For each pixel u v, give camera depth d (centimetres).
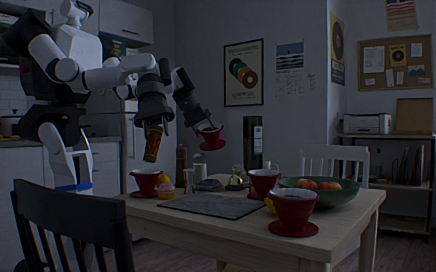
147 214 95.6
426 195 289.9
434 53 280.6
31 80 122.8
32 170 196.9
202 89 361.0
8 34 104.1
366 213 90.9
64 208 54.0
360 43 320.1
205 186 122.9
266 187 107.0
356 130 285.7
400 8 295.6
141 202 105.2
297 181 101.5
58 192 55.4
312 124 287.6
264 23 312.0
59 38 115.8
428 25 281.8
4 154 182.0
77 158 134.3
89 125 251.9
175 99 128.6
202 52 358.9
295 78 295.1
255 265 78.7
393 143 306.9
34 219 60.7
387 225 272.2
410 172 298.4
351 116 295.2
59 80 101.0
